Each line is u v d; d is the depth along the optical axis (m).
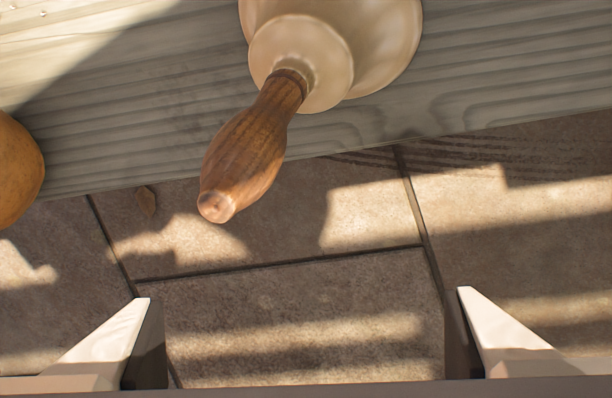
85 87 0.556
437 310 1.544
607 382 0.118
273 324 1.631
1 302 1.747
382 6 0.474
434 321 1.556
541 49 0.486
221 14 0.516
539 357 0.146
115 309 1.693
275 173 0.393
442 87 0.508
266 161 0.386
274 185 1.499
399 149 1.432
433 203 1.455
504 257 1.472
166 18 0.524
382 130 0.527
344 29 0.453
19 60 0.557
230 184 0.373
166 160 0.568
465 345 0.156
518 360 0.138
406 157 1.429
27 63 0.557
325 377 1.661
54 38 0.545
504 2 0.479
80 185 0.590
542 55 0.487
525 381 0.119
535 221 1.431
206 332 1.672
